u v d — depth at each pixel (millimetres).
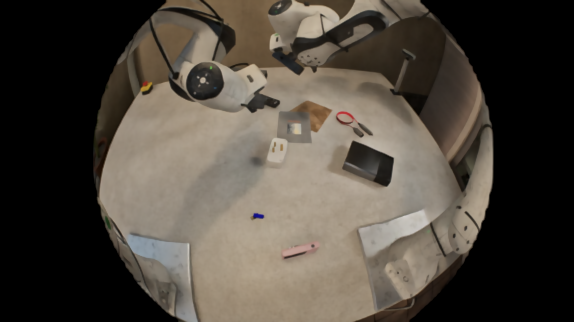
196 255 455
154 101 899
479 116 1009
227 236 506
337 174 668
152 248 419
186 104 875
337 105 925
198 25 278
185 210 538
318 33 374
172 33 934
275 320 361
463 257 971
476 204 162
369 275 440
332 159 709
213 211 549
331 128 814
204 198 573
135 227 460
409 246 398
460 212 193
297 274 454
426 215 571
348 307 389
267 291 417
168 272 385
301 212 573
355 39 324
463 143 1318
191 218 525
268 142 740
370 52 1326
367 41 1247
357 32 301
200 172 633
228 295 395
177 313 290
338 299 407
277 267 463
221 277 426
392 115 923
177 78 309
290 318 368
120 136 714
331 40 337
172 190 576
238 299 392
